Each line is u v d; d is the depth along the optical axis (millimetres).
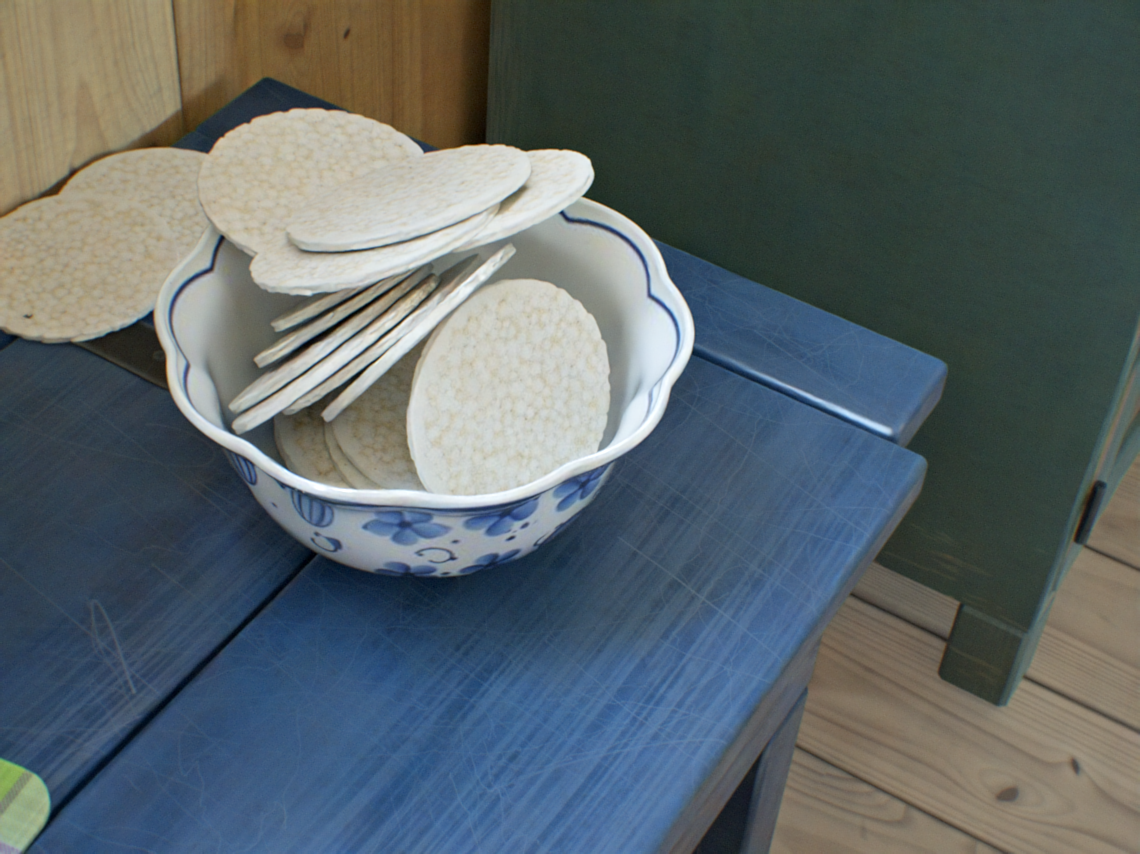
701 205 1164
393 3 1119
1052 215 1034
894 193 1082
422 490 716
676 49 1105
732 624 739
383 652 719
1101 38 957
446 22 1172
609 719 703
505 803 674
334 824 663
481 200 682
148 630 721
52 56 869
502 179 697
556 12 1137
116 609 727
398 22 1132
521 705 705
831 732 1265
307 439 738
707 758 693
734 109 1108
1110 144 990
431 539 681
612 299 761
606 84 1148
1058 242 1042
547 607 740
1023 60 988
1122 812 1232
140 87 935
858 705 1283
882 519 785
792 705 934
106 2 886
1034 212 1039
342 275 664
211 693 701
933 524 1217
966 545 1212
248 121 959
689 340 710
